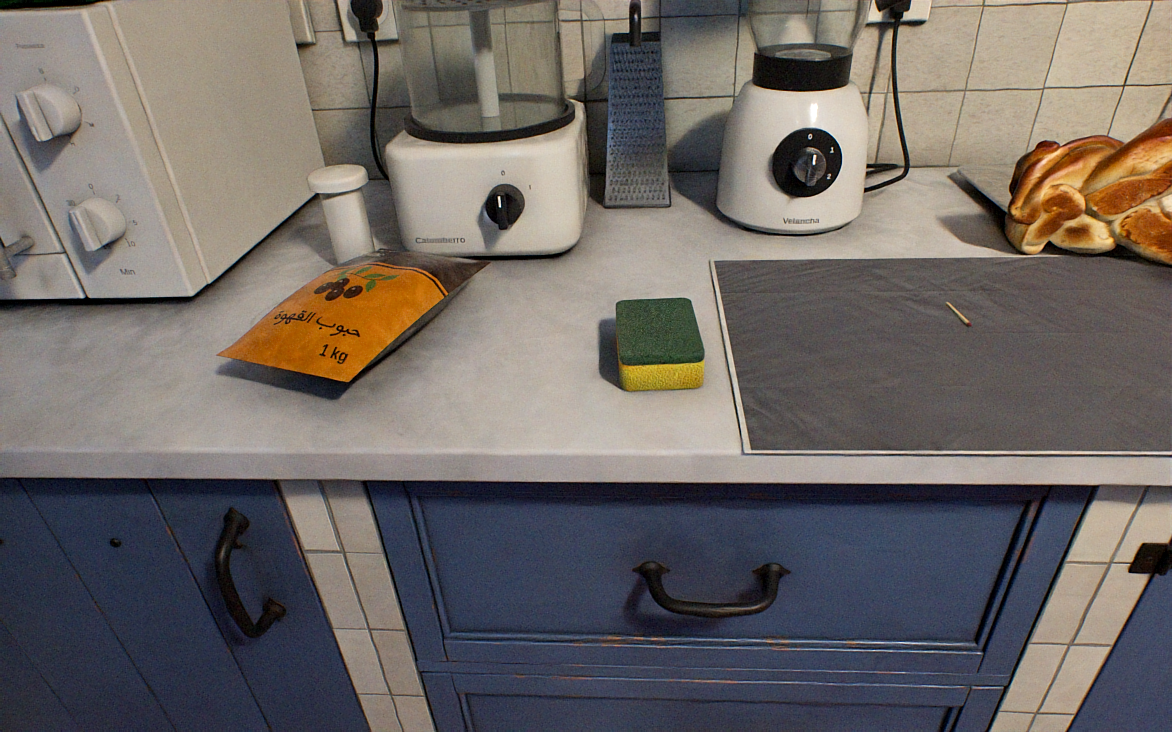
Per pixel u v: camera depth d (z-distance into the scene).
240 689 0.711
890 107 0.945
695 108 0.960
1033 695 0.645
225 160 0.742
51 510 0.588
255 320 0.675
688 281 0.707
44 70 0.582
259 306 0.700
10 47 0.574
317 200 0.968
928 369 0.554
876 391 0.532
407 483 0.549
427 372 0.584
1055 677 0.629
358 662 0.675
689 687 0.667
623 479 0.501
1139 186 0.642
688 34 0.912
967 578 0.581
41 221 0.655
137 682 0.715
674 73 0.938
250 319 0.677
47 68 0.581
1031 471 0.477
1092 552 0.547
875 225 0.811
